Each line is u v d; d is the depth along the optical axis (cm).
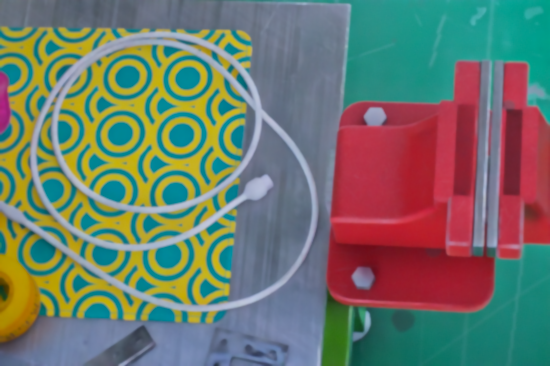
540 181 102.3
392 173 108.2
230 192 116.9
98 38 123.8
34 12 126.0
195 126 119.5
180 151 118.9
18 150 120.8
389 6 213.9
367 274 111.0
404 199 107.0
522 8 211.0
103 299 114.9
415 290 110.8
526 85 104.1
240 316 113.3
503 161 102.1
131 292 114.3
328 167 110.5
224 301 113.5
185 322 113.7
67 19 125.3
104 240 116.8
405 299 110.7
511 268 196.6
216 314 113.2
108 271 115.7
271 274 114.3
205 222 115.5
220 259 114.9
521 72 104.5
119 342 113.3
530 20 210.1
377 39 212.1
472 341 193.5
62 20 125.4
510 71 104.6
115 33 123.8
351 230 109.3
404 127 109.4
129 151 119.4
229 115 119.5
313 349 111.6
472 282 110.5
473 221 100.9
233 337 112.3
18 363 114.2
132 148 119.5
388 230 108.5
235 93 120.2
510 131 102.9
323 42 121.4
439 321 195.1
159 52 122.6
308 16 122.5
